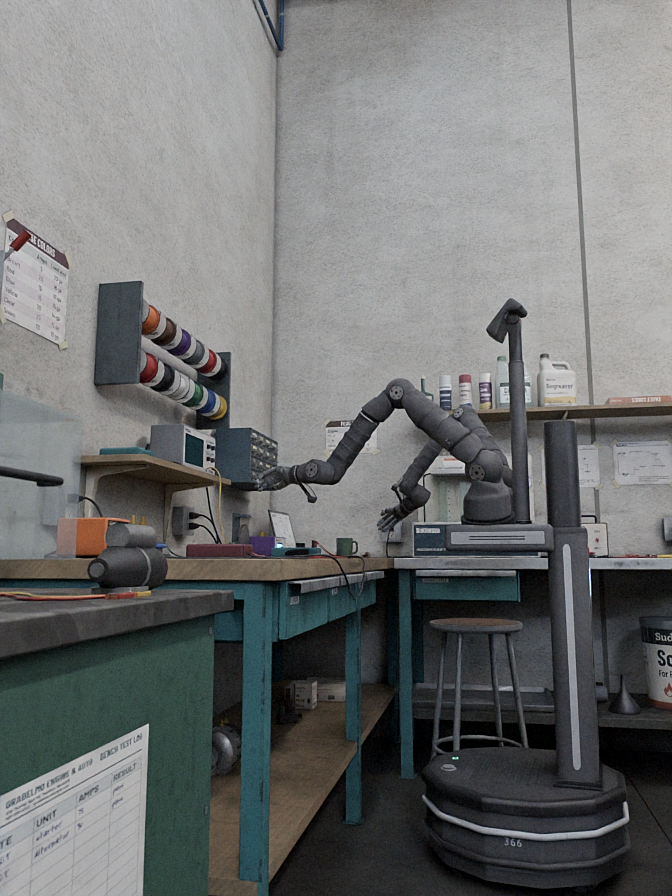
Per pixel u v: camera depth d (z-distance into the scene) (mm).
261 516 3834
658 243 3795
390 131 4199
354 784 2527
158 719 1159
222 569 1541
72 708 922
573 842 1963
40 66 1991
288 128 4335
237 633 1593
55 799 879
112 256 2353
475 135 4090
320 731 2689
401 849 2285
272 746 2475
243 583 1544
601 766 2267
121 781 1037
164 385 2431
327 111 4300
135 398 2480
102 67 2326
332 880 2065
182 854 1232
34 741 843
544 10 4120
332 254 4156
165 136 2787
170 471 2300
